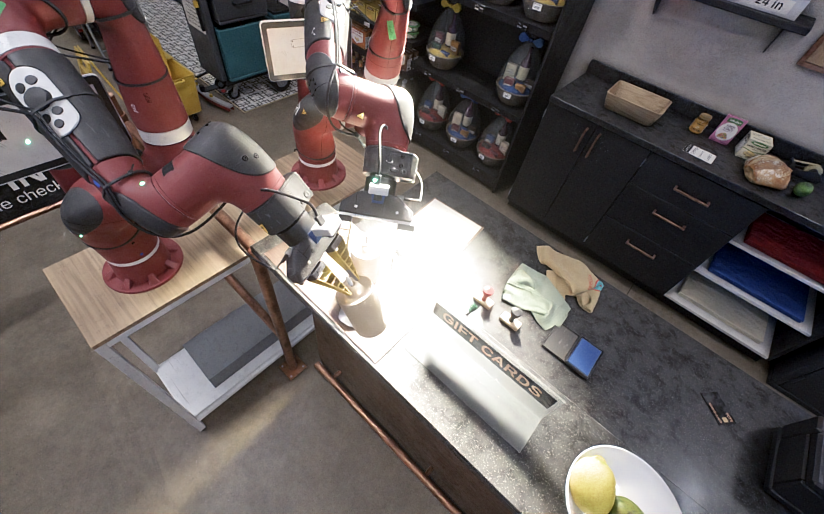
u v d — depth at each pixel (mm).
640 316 1180
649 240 2135
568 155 2196
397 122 703
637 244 2197
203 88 3134
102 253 952
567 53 2279
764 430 988
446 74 2654
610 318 1162
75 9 585
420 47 3026
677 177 1867
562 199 2379
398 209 731
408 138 729
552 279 1228
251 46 3025
